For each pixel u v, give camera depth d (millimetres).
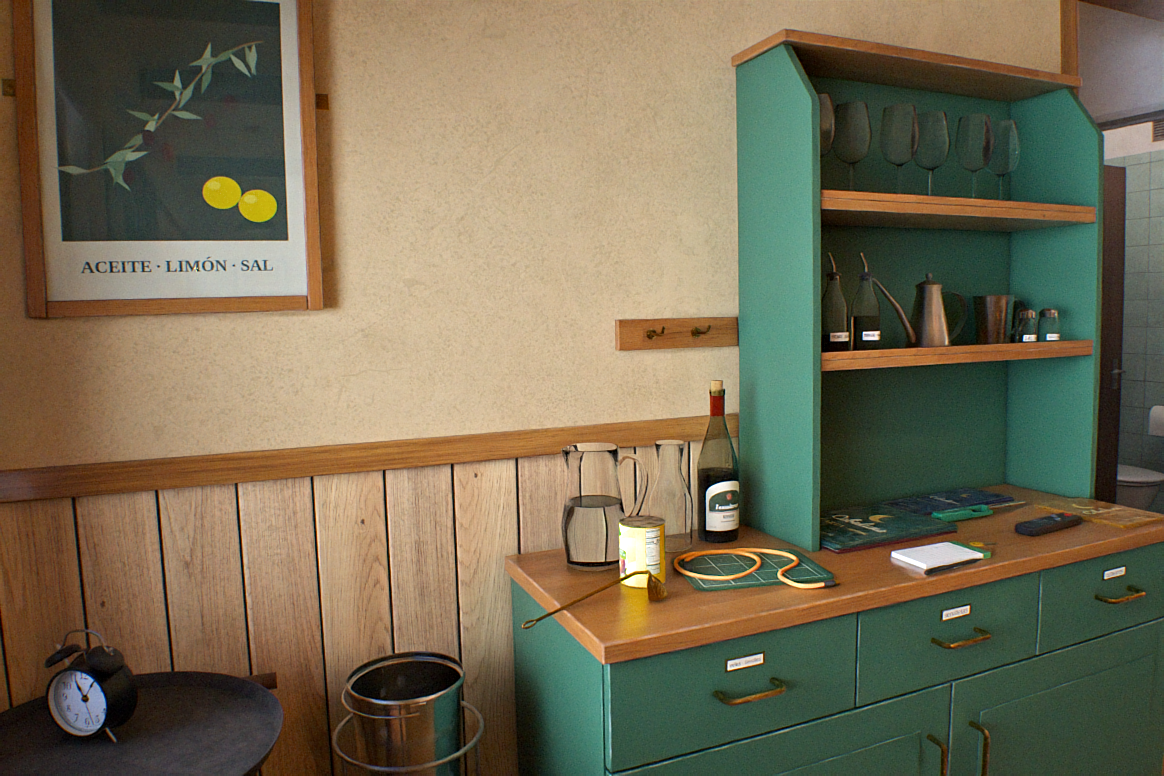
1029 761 1457
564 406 1546
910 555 1401
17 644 1224
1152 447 4399
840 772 1277
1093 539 1482
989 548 1454
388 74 1375
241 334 1319
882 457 1814
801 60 1563
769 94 1507
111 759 1047
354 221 1374
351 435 1400
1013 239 1912
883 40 1770
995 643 1396
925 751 1352
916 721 1337
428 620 1477
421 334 1432
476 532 1499
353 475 1406
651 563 1303
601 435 1560
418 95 1398
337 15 1336
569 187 1516
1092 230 1720
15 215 1181
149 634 1298
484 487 1498
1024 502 1738
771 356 1554
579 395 1556
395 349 1417
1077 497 1777
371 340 1400
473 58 1429
